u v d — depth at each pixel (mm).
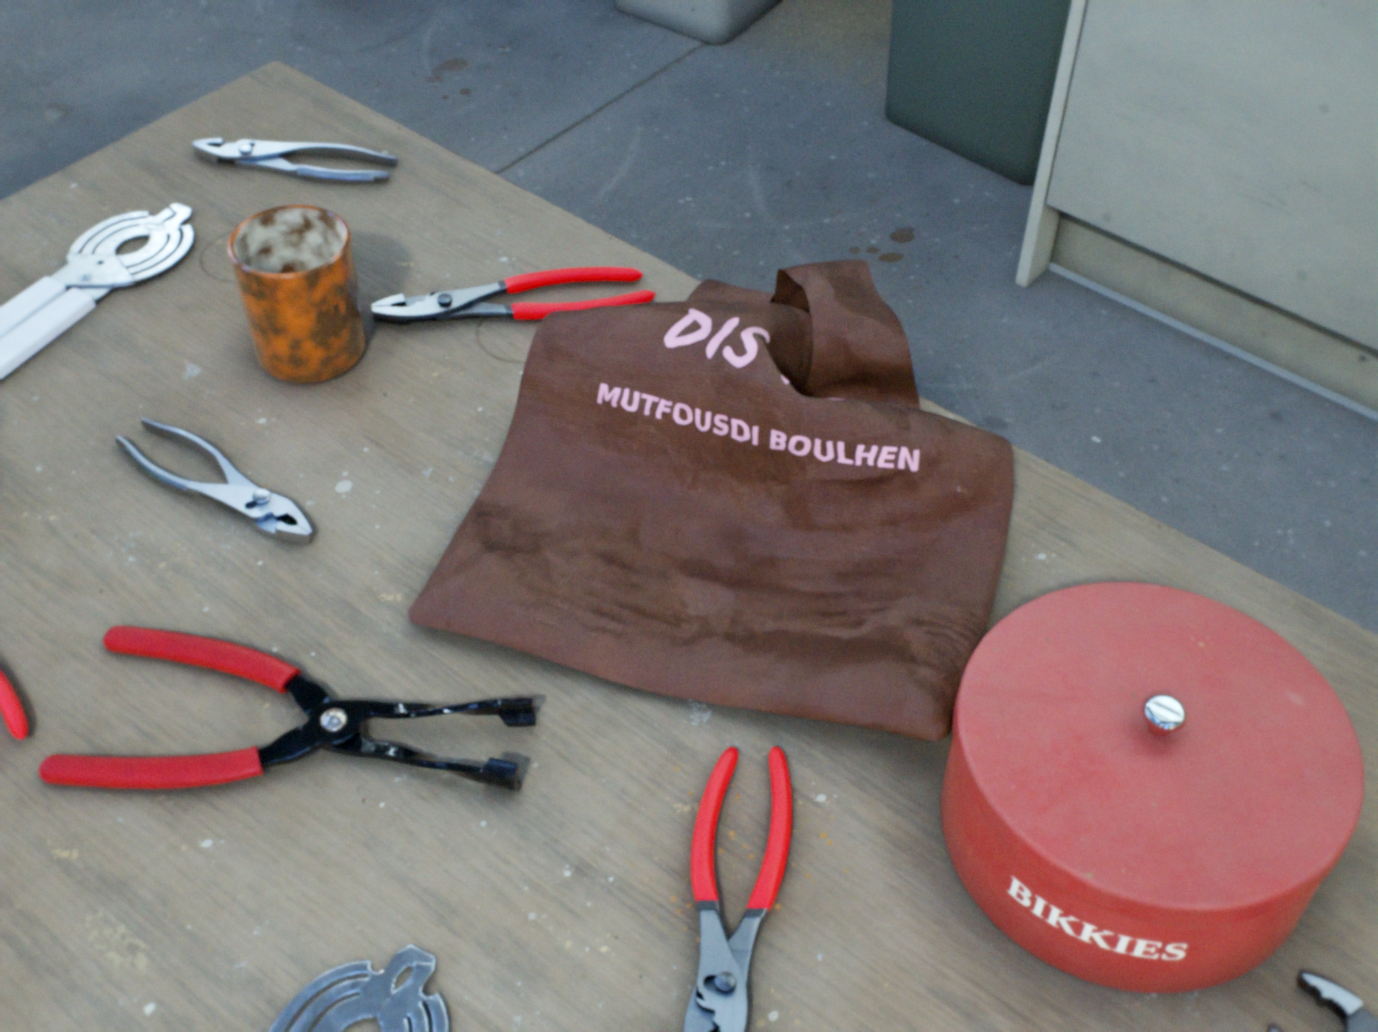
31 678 925
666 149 2615
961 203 2521
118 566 985
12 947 807
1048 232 2337
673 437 1009
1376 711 921
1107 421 2176
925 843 856
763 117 2684
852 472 969
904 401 1088
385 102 2702
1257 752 791
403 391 1100
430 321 1152
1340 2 1830
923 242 2450
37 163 2565
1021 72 2429
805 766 889
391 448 1060
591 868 843
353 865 842
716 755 894
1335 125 1917
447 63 2790
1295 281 2072
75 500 1024
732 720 910
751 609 961
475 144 2618
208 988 793
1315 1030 785
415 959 803
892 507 979
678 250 2428
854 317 1059
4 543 997
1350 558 2007
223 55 2799
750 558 993
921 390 2215
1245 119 1989
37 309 1144
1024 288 2375
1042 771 783
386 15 2901
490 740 899
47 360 1117
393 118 2668
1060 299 2358
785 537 998
